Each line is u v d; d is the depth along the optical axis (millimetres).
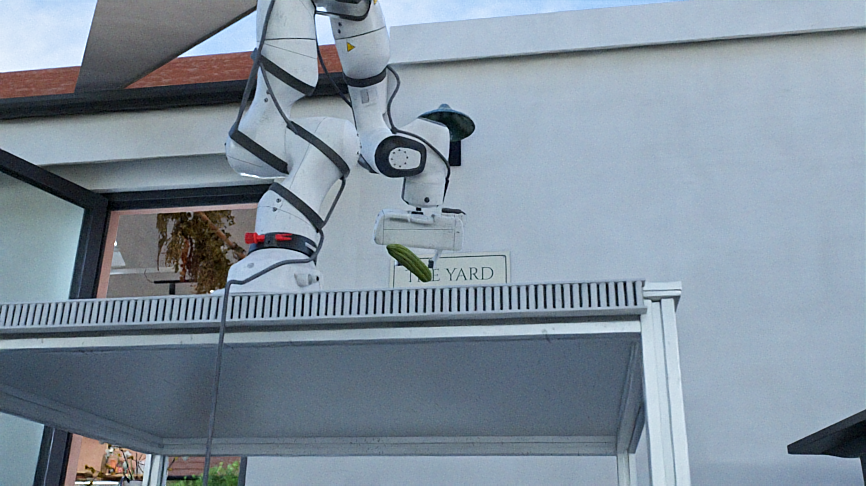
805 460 2984
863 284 3171
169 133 3644
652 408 1160
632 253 3371
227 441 2541
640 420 1844
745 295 3233
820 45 3562
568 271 3390
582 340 1247
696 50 3655
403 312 1235
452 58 3763
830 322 3142
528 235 3476
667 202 3424
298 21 1519
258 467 3316
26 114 3731
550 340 1253
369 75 1731
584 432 2309
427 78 3840
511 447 2381
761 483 2982
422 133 1782
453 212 1871
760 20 3564
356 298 1257
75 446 3757
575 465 3113
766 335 3165
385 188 3671
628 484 2298
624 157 3529
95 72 3543
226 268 6912
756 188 3381
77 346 1359
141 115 3705
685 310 3251
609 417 2092
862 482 2927
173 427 2394
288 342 1298
